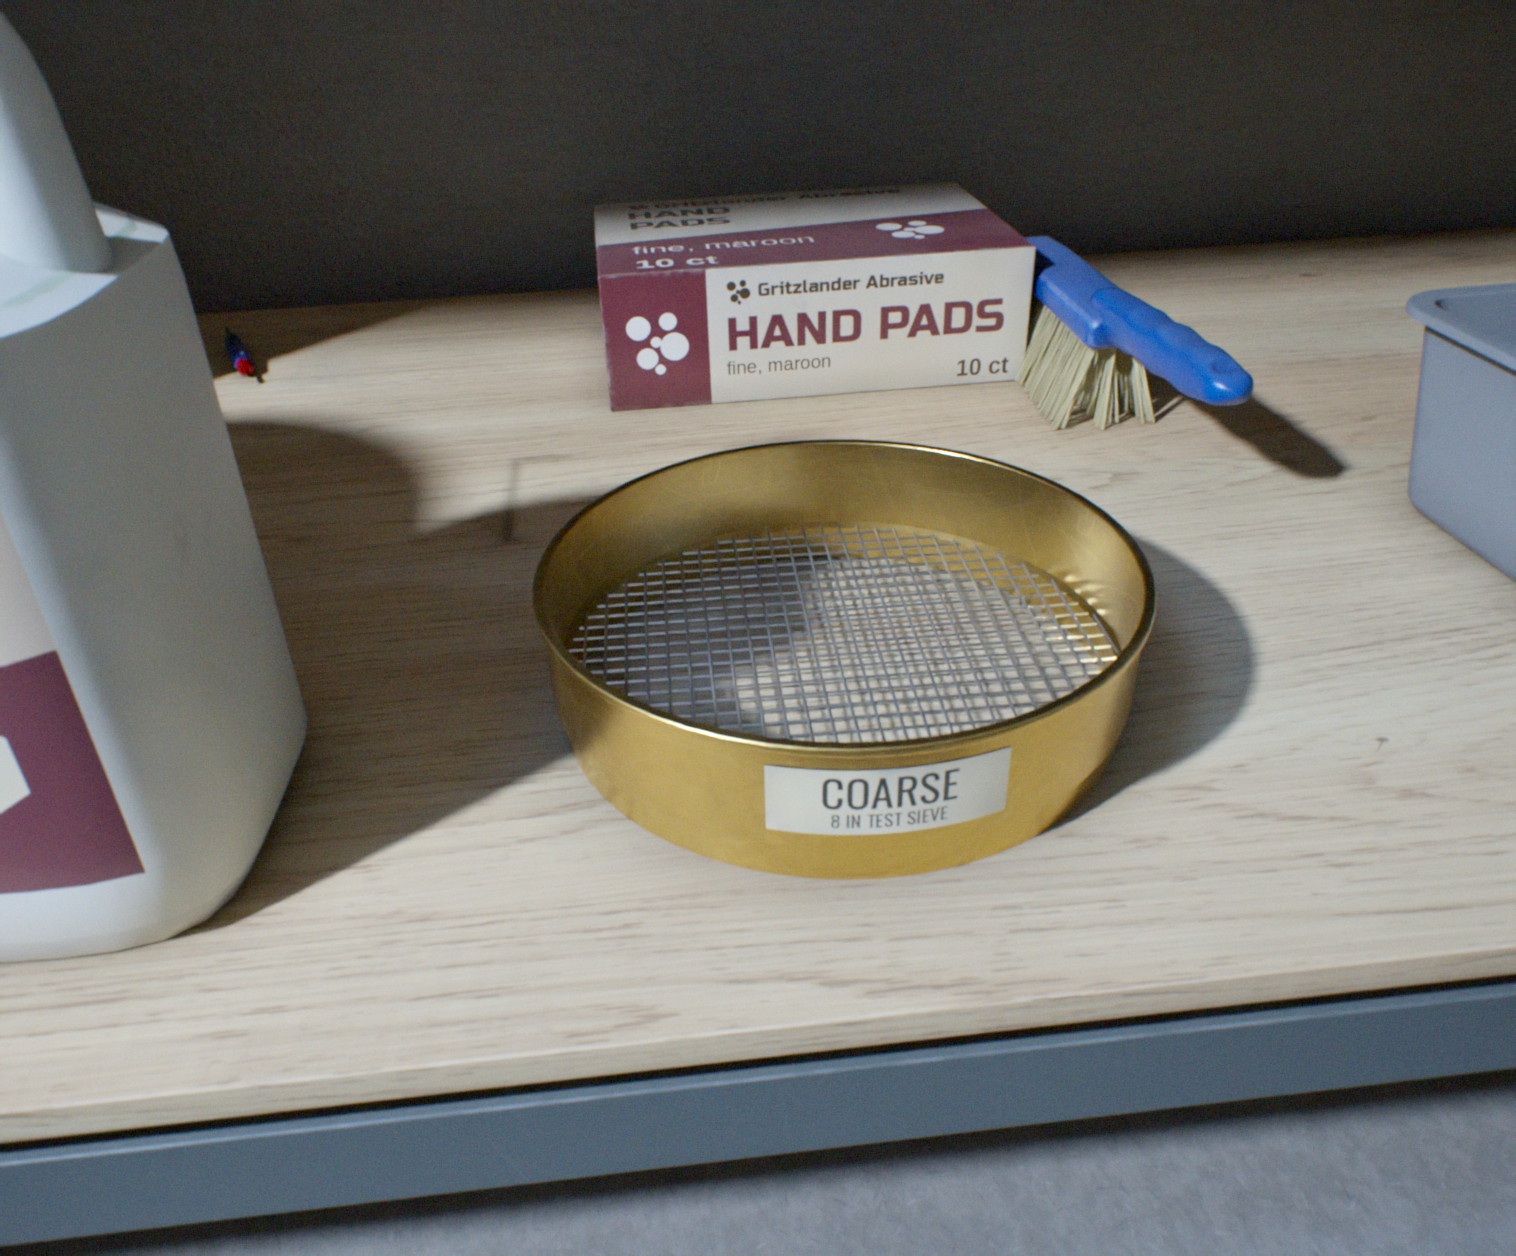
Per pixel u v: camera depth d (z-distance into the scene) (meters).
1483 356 0.467
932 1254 0.462
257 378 0.732
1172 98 0.882
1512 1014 0.329
